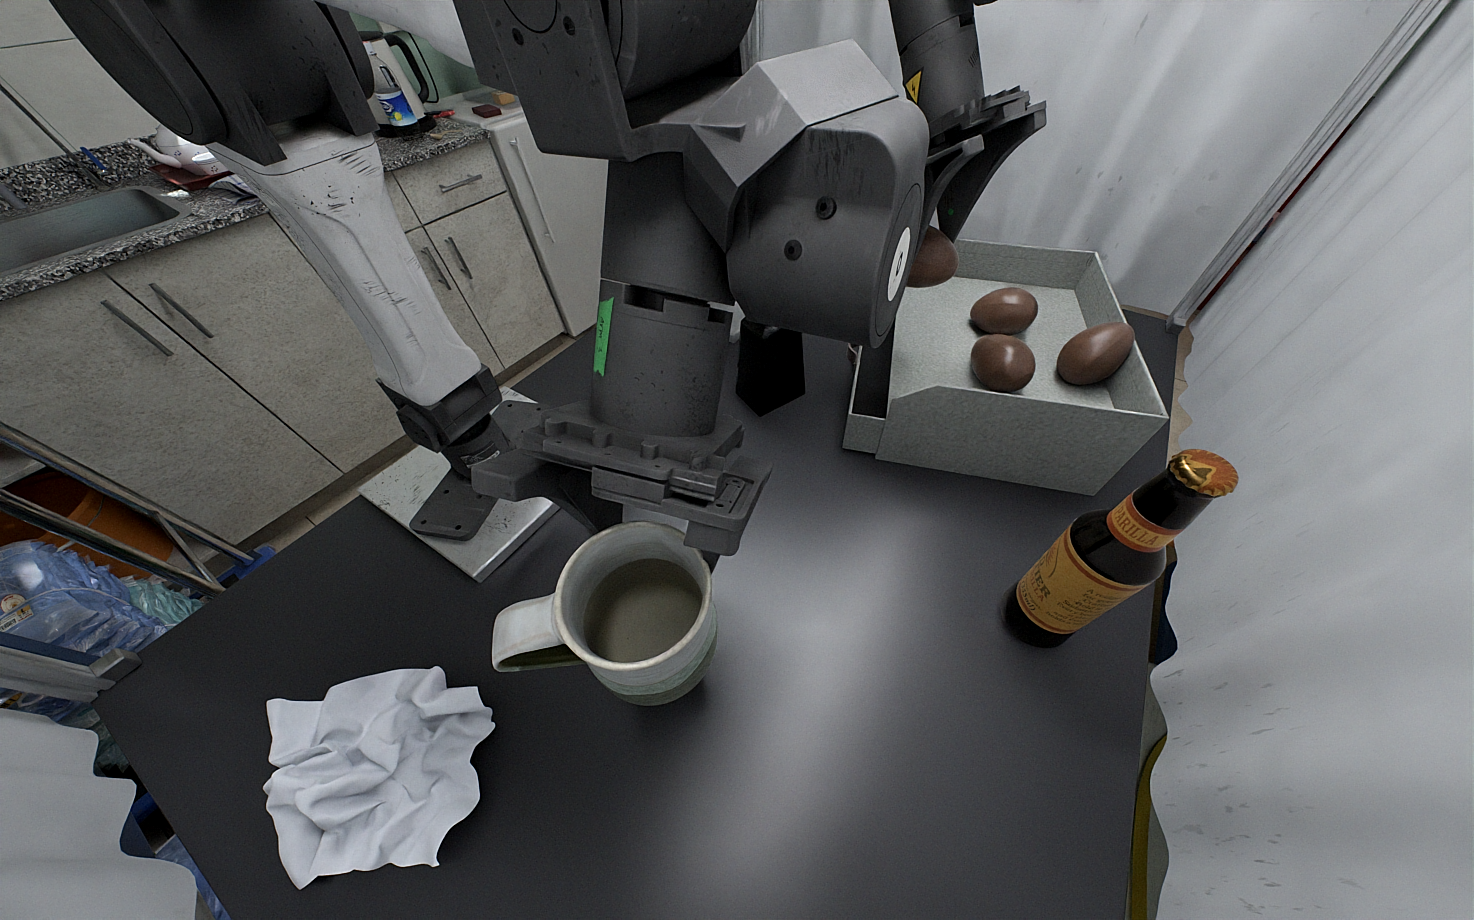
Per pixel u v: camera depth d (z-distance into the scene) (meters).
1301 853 0.249
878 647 0.425
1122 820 0.345
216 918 0.736
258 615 0.448
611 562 0.287
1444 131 0.378
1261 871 0.267
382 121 1.380
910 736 0.380
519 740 0.380
